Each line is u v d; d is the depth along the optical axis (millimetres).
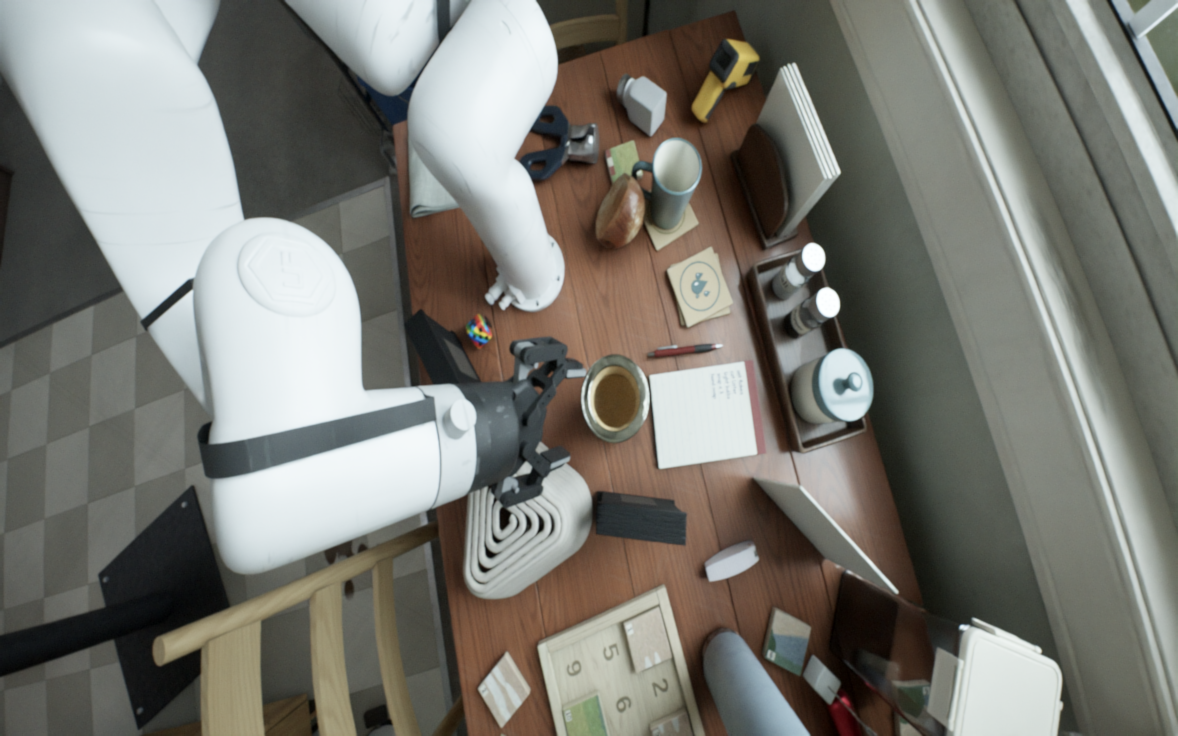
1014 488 371
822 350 523
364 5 239
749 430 509
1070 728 354
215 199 207
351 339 183
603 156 597
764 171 512
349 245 1424
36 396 1383
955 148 374
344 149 1499
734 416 513
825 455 506
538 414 301
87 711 1168
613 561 496
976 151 356
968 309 392
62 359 1405
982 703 284
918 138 411
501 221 362
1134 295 292
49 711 1170
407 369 1327
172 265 193
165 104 168
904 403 522
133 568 1235
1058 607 343
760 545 491
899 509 570
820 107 571
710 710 461
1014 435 365
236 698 388
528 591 494
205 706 357
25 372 1404
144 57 155
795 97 441
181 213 193
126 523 1278
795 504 429
